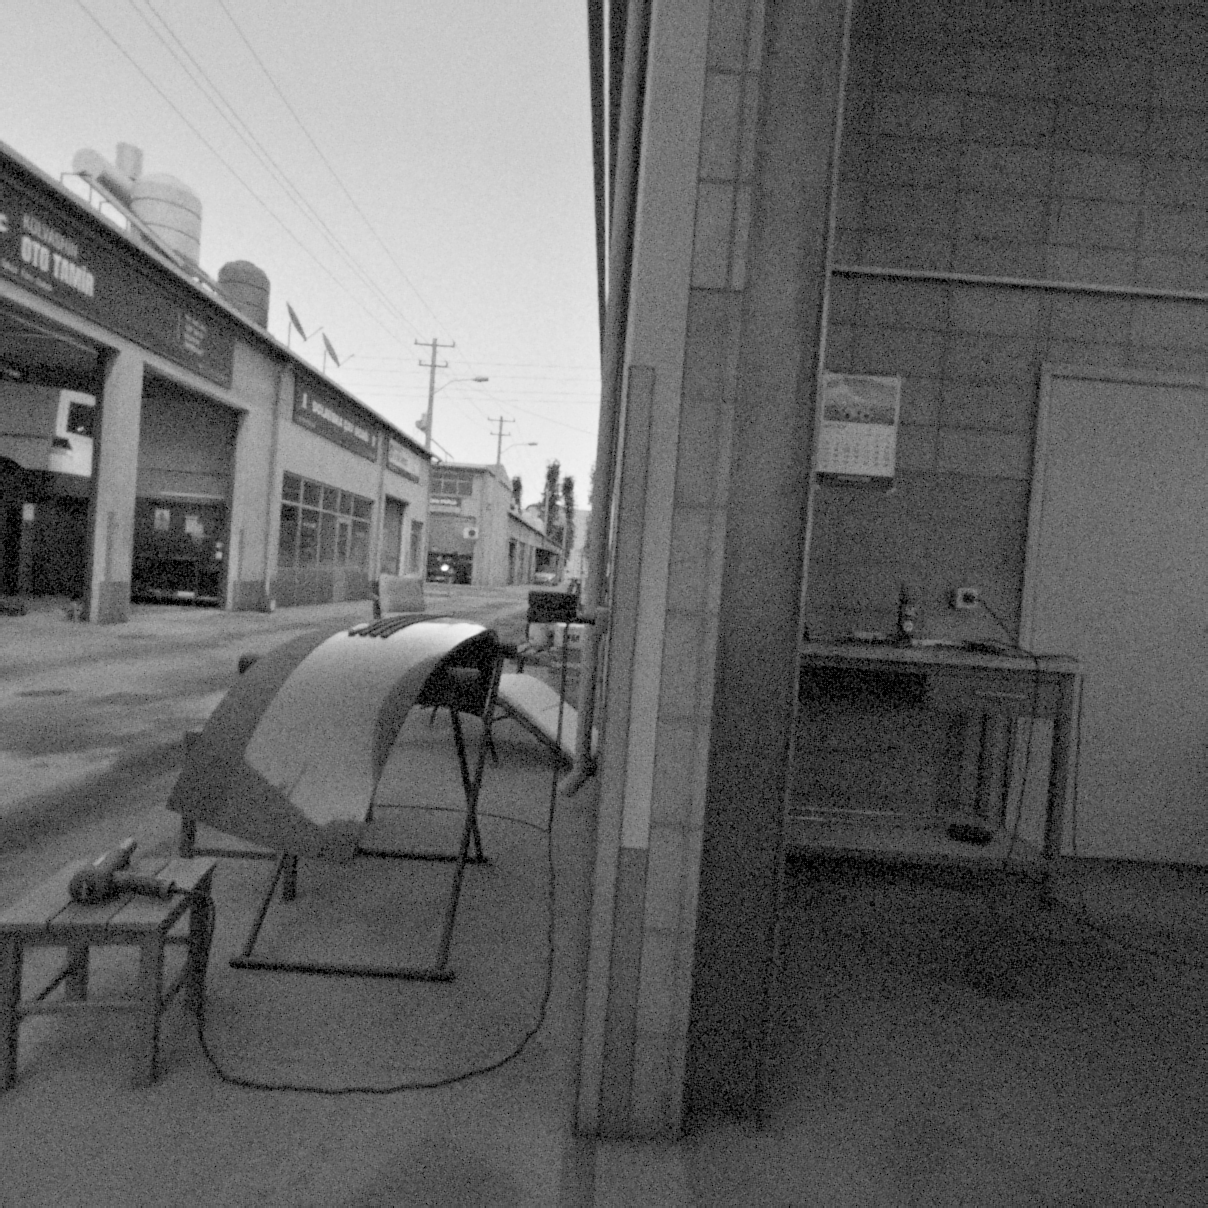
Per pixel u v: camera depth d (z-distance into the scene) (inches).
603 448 132.91
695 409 55.16
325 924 85.52
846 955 87.19
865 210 125.32
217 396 473.98
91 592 380.46
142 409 547.91
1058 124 125.27
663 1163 53.98
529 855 110.88
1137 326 125.99
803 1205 51.18
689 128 54.77
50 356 545.81
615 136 249.72
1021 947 92.52
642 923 55.93
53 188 307.03
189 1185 49.17
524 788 145.09
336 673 66.03
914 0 124.72
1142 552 126.80
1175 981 86.69
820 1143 57.06
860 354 125.77
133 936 57.62
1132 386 126.26
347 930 84.50
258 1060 61.86
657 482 55.24
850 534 126.33
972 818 121.89
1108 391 126.24
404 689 65.87
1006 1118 61.36
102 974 72.44
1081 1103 63.92
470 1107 58.15
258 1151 52.38
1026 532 126.42
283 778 59.75
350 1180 50.50
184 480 551.51
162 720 179.76
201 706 199.29
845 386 125.77
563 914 92.40
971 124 125.17
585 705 133.72
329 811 59.12
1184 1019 78.57
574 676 298.67
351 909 89.65
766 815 59.25
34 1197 47.44
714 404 55.16
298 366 586.54
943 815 122.40
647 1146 55.49
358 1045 64.61
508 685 164.91
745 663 59.01
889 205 125.34
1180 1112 63.69
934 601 126.64
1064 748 103.84
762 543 58.84
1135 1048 72.65
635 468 55.06
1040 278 125.73
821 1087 63.55
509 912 91.88
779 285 58.47
